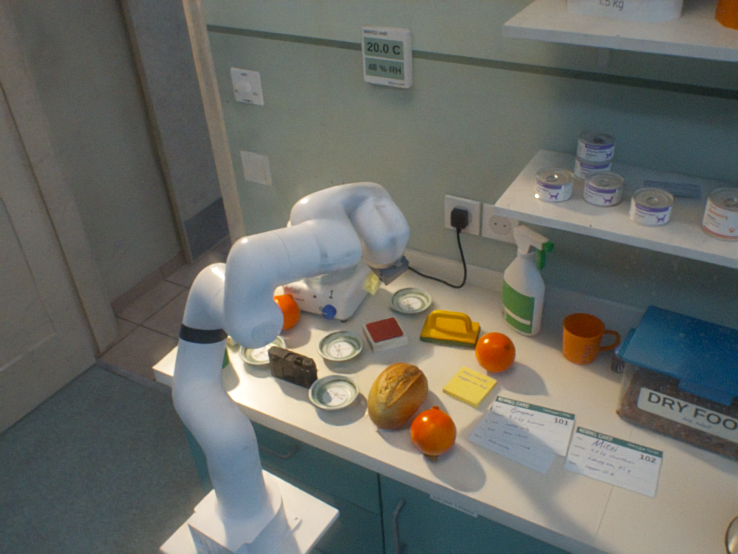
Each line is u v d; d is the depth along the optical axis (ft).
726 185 4.053
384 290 5.386
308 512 4.041
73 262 8.660
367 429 4.240
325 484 4.622
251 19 5.127
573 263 4.898
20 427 8.387
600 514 3.687
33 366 8.419
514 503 3.766
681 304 4.659
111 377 9.034
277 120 5.521
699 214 3.804
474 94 4.578
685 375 3.808
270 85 5.368
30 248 7.961
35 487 7.647
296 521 3.976
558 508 3.728
